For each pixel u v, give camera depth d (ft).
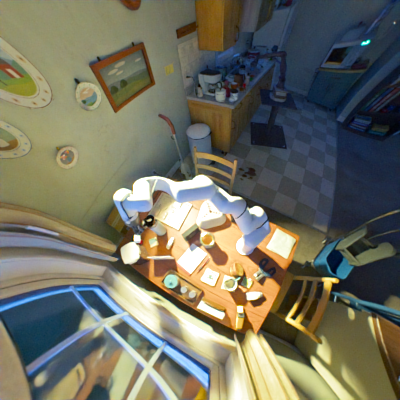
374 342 2.598
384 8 6.827
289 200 6.628
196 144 6.319
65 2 2.110
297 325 2.658
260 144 8.117
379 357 2.524
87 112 2.856
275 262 3.382
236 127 6.878
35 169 2.403
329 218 6.057
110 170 4.340
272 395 1.121
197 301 3.148
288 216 6.304
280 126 8.723
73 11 2.163
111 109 3.397
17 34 1.913
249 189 7.019
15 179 2.249
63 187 3.086
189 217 4.046
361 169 7.060
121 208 1.885
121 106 3.544
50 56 2.087
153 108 4.695
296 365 2.964
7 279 1.413
